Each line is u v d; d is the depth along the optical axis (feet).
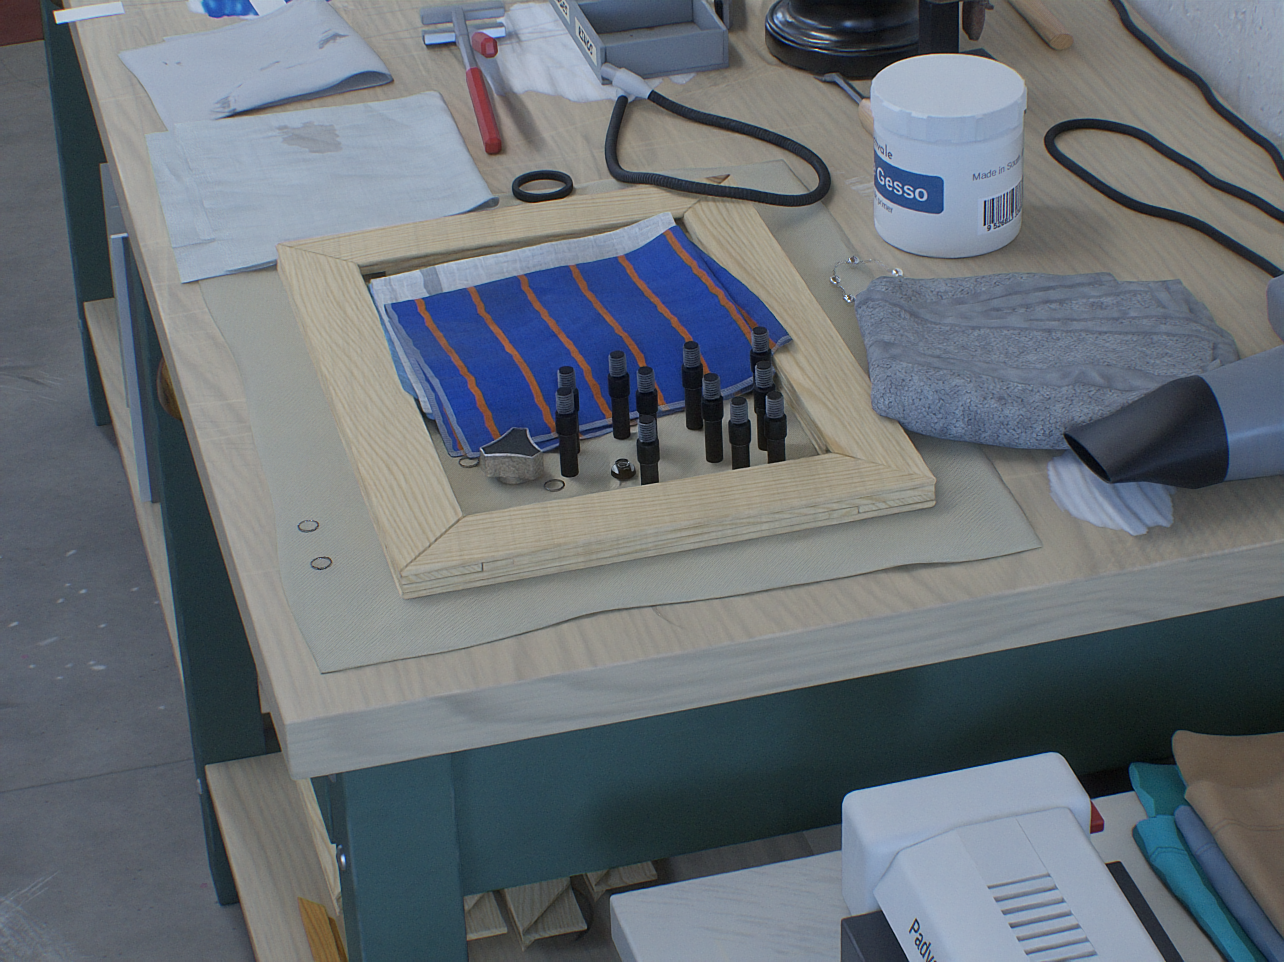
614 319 6.558
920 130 6.745
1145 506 6.050
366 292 6.713
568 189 7.165
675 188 7.029
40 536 11.662
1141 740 6.300
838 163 7.291
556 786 5.982
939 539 5.963
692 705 5.766
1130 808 5.820
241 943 9.704
